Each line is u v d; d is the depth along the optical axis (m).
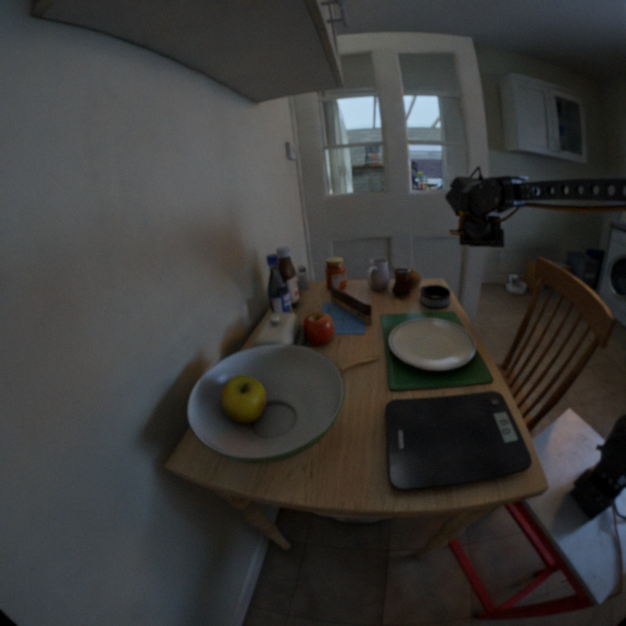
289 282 0.769
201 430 0.328
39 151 0.157
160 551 0.267
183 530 0.346
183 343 0.462
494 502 0.220
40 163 0.164
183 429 0.429
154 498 0.308
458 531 0.356
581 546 0.135
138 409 0.329
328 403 0.393
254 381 0.398
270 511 0.748
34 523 0.094
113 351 0.298
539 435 0.389
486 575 0.407
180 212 0.452
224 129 0.578
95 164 0.248
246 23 0.280
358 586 0.498
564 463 0.302
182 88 0.390
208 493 0.460
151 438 0.343
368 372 0.512
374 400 0.440
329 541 0.679
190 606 0.251
